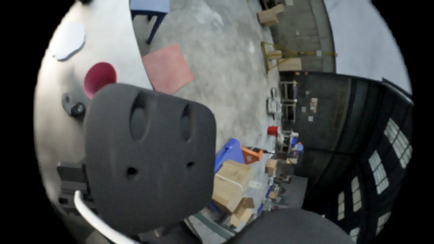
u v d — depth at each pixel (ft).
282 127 21.587
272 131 11.749
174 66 1.919
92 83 0.376
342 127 13.100
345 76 9.128
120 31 0.487
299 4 7.453
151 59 1.521
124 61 0.626
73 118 0.320
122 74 0.643
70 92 0.268
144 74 0.811
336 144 15.179
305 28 9.573
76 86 0.309
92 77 0.346
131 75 0.713
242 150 6.712
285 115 20.200
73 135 0.321
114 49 0.513
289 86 16.740
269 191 20.476
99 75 0.419
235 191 3.663
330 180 19.417
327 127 15.433
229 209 3.454
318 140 17.878
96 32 0.298
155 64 1.606
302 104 16.878
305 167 23.266
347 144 13.321
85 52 0.291
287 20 10.344
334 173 17.806
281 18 10.628
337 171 17.054
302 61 13.028
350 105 10.590
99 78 0.447
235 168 4.610
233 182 4.007
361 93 8.245
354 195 8.913
